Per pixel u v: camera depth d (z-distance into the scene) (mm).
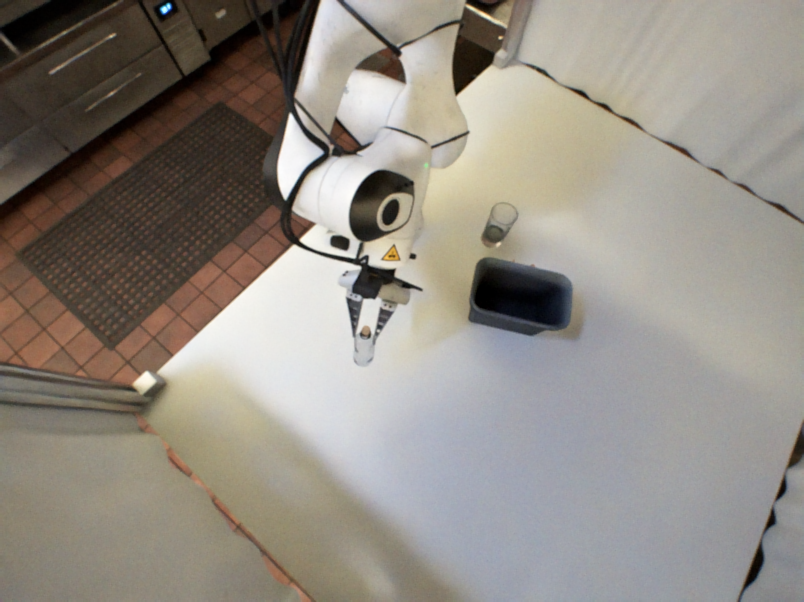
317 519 683
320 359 794
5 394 473
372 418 754
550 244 924
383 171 376
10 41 1572
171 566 485
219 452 719
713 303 881
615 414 775
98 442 567
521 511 701
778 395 803
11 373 473
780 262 932
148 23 1851
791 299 894
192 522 593
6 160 1696
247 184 2047
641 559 678
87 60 1738
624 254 922
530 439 750
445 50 509
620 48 970
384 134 416
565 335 836
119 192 1997
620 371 810
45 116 1735
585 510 706
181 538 543
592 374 805
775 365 829
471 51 2124
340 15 331
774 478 739
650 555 681
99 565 400
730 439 764
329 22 339
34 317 1730
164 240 1898
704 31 839
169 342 1708
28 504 396
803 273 923
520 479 722
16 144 1707
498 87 1125
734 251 939
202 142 2153
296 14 2620
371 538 675
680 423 773
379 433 743
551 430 758
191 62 2150
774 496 726
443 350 812
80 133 1899
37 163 1821
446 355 808
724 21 800
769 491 729
